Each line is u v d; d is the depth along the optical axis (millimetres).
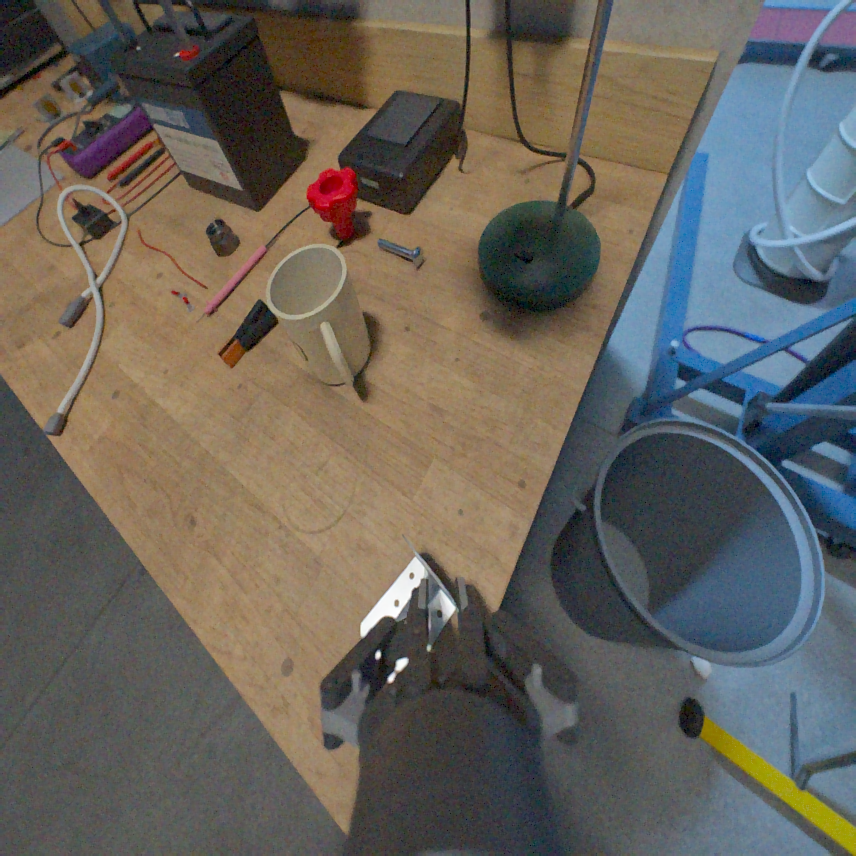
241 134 483
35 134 829
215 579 311
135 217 596
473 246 438
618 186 443
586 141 466
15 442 1675
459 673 164
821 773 824
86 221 569
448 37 478
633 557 1066
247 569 311
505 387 347
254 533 324
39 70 1041
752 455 625
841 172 1099
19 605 1319
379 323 409
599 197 440
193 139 497
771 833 797
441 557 290
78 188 566
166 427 393
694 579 823
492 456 319
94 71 778
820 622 938
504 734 109
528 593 1074
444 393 355
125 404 417
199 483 356
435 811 86
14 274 580
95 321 493
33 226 639
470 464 319
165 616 1217
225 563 316
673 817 831
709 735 842
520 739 113
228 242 499
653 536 970
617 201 432
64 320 485
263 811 954
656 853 811
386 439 344
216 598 304
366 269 451
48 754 1093
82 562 1353
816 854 774
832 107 1770
